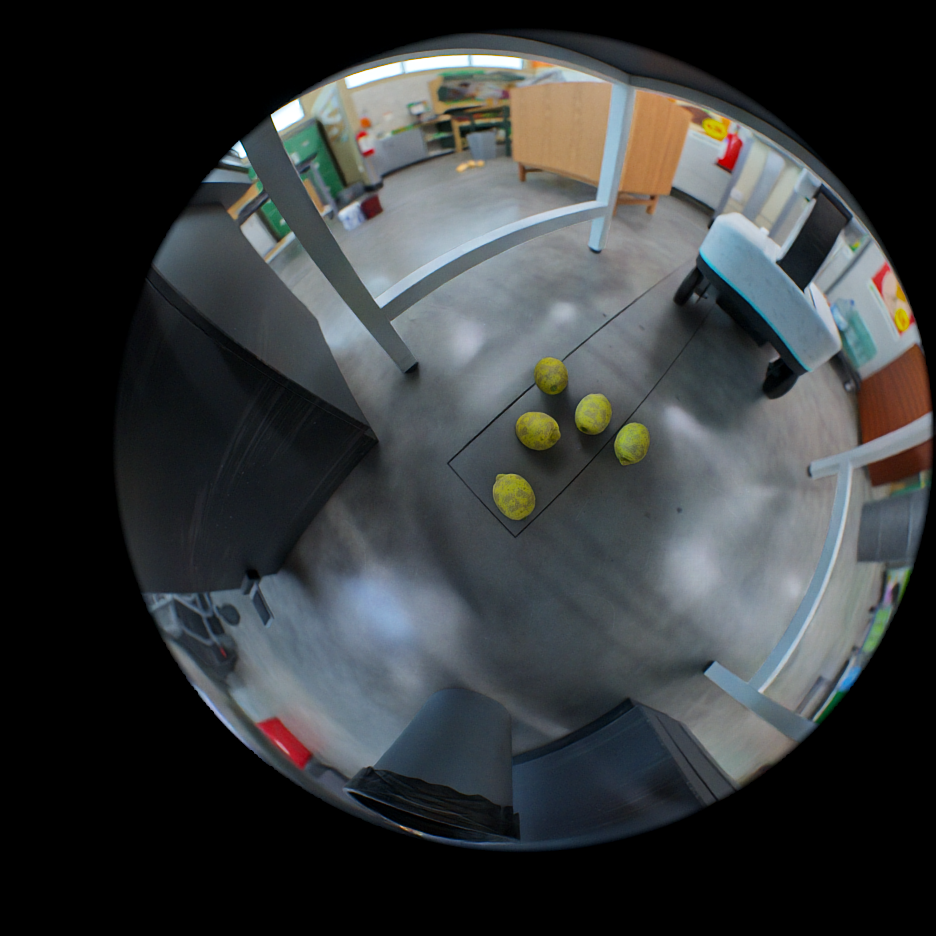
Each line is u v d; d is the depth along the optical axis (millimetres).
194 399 82
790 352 323
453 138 1643
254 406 184
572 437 514
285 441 268
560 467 498
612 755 151
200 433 105
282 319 271
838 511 222
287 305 326
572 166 675
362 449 490
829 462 336
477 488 491
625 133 212
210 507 143
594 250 691
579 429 482
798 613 183
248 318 148
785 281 221
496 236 413
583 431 467
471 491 496
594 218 516
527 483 443
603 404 456
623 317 606
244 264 140
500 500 422
